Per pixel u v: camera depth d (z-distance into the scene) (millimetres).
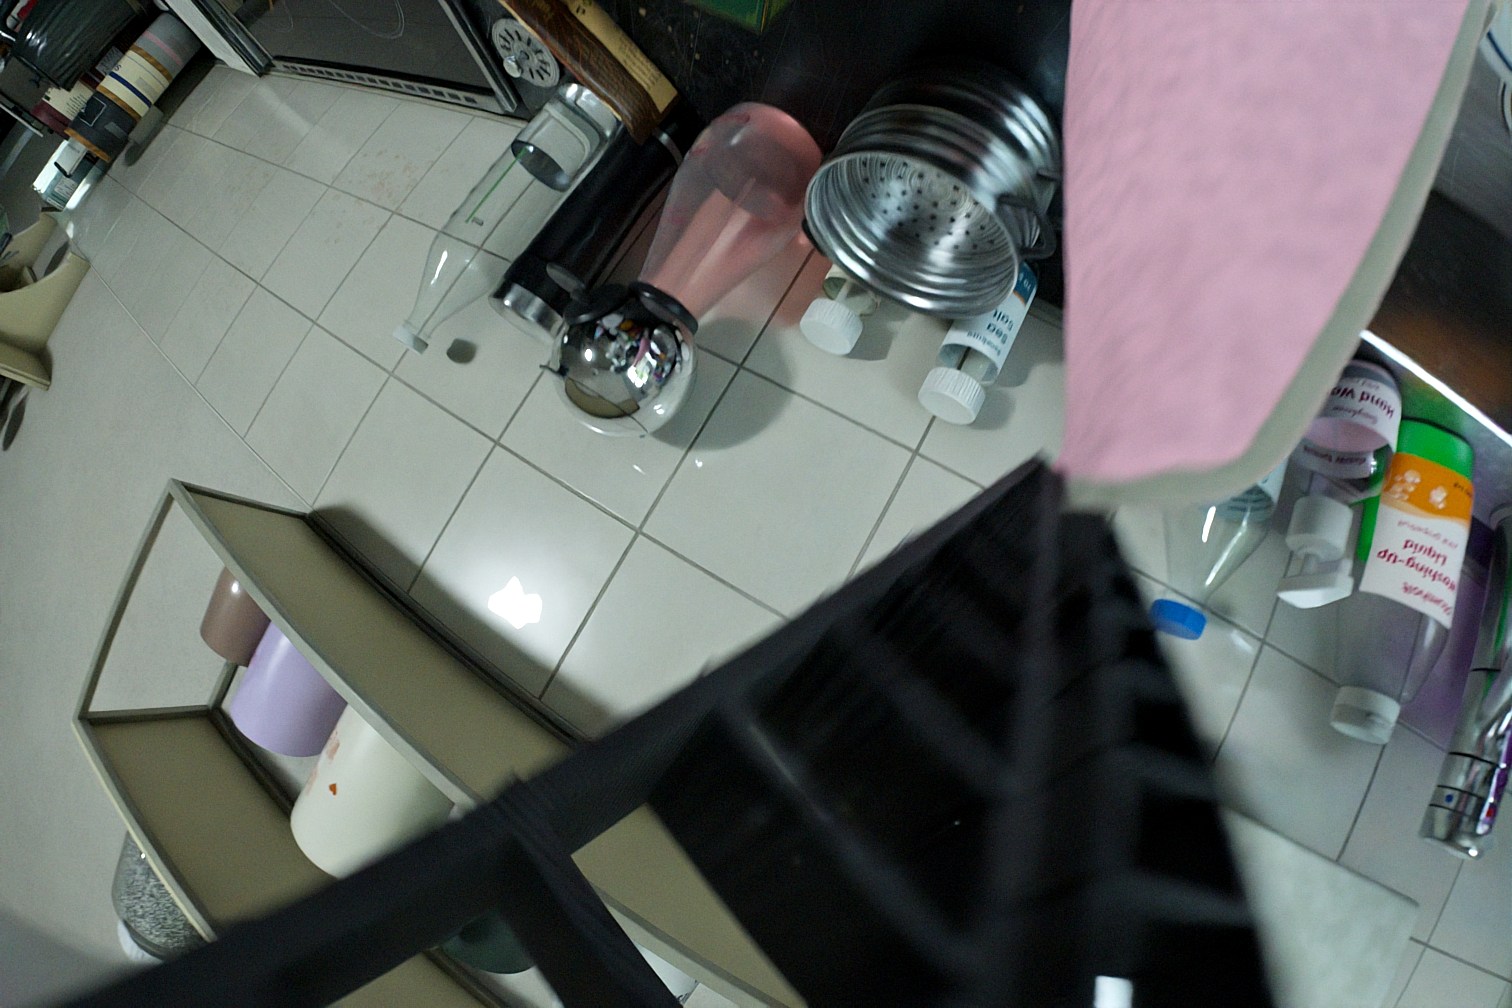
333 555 451
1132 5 88
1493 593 241
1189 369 61
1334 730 315
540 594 429
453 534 452
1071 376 88
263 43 616
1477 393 227
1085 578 52
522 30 414
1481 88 180
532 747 360
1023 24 234
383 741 285
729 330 461
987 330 375
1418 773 289
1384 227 54
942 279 362
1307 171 62
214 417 546
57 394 639
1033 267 396
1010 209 257
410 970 342
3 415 674
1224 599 355
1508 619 223
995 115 253
